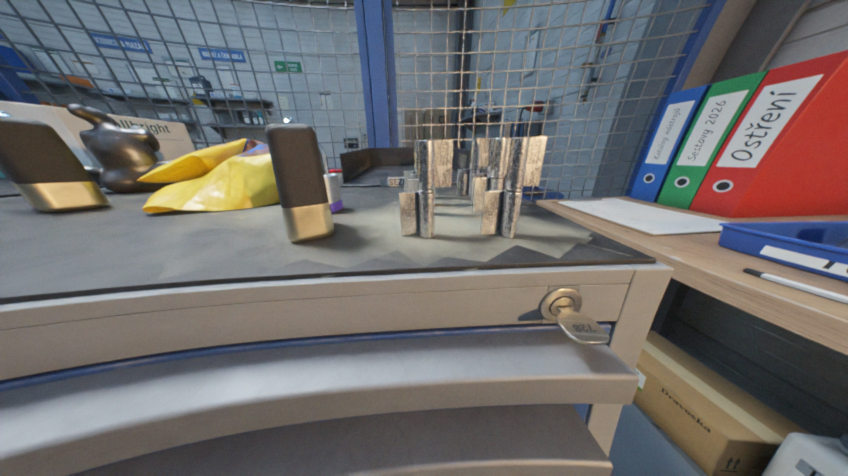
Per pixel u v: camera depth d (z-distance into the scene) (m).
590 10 1.428
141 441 0.140
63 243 0.218
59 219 0.282
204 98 3.619
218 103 3.888
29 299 0.151
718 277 0.400
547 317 0.170
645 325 0.179
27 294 0.151
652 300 0.171
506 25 2.454
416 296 0.160
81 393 0.154
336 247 0.194
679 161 0.721
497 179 0.253
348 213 0.284
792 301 0.348
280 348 0.169
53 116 0.494
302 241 0.204
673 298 0.952
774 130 0.582
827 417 0.785
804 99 0.557
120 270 0.170
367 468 0.171
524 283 0.161
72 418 0.143
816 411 0.796
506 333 0.176
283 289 0.153
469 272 0.160
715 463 0.708
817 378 0.783
